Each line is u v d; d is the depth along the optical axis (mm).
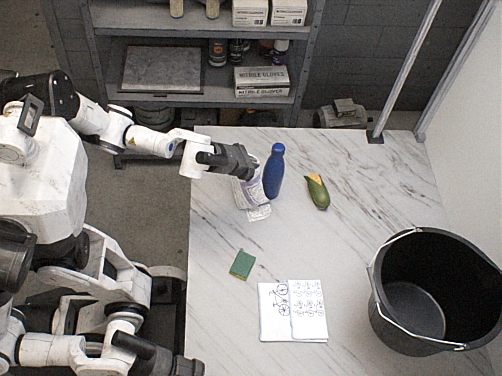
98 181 2610
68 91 1189
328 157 1843
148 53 2419
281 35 1948
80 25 2458
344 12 2397
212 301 1509
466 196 1579
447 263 1421
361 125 2667
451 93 1691
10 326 1104
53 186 1010
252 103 2261
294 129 1917
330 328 1472
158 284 2024
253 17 1907
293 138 1891
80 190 1140
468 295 1390
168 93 2272
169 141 1365
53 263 1310
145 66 2365
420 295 1522
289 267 1582
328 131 1916
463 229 1593
